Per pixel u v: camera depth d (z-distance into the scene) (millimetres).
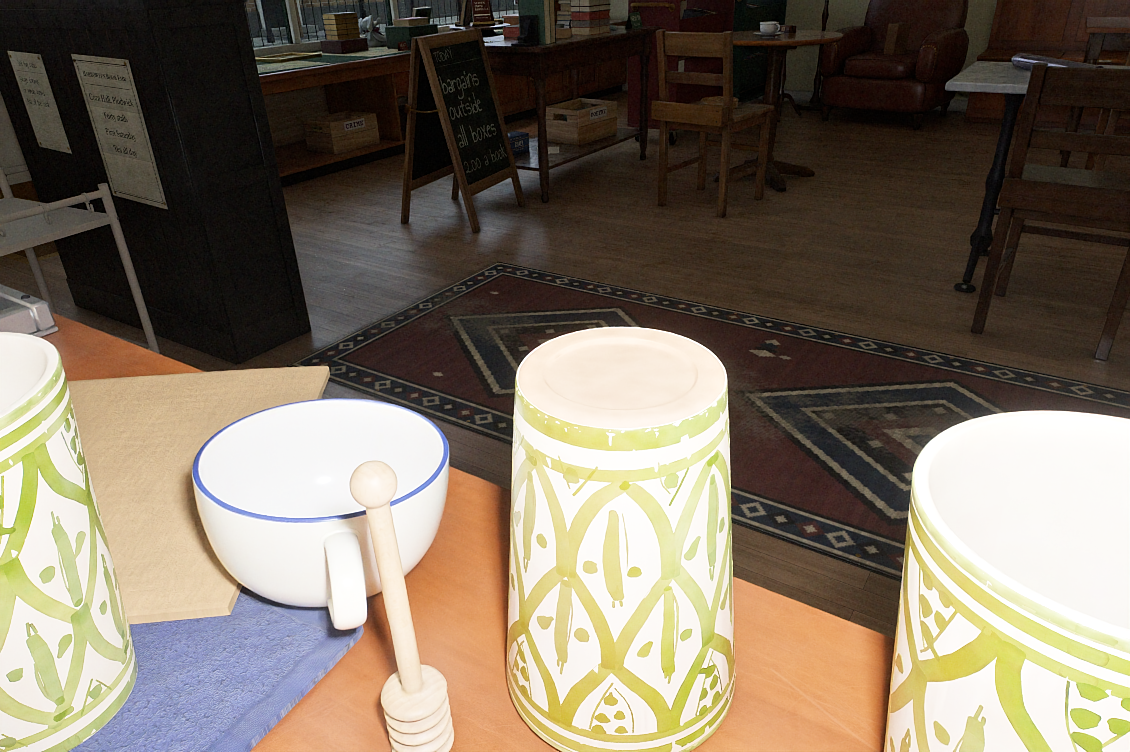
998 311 2653
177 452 401
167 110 2122
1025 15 5445
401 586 217
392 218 3876
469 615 301
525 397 208
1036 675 144
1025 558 207
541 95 3784
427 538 296
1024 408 2082
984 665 154
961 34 5343
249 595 309
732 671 255
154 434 418
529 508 218
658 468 198
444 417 2138
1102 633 132
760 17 5951
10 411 201
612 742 235
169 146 2187
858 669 272
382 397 2248
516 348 2506
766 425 2048
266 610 302
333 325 2728
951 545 153
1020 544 206
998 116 5424
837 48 5464
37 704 232
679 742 239
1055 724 147
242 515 259
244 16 2213
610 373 220
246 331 2472
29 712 232
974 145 4897
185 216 2292
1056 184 2150
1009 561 208
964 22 5507
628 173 4540
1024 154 2215
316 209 4067
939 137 5138
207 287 2390
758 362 2366
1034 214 2281
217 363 2491
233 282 2396
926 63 5117
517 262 3244
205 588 307
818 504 1747
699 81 3503
